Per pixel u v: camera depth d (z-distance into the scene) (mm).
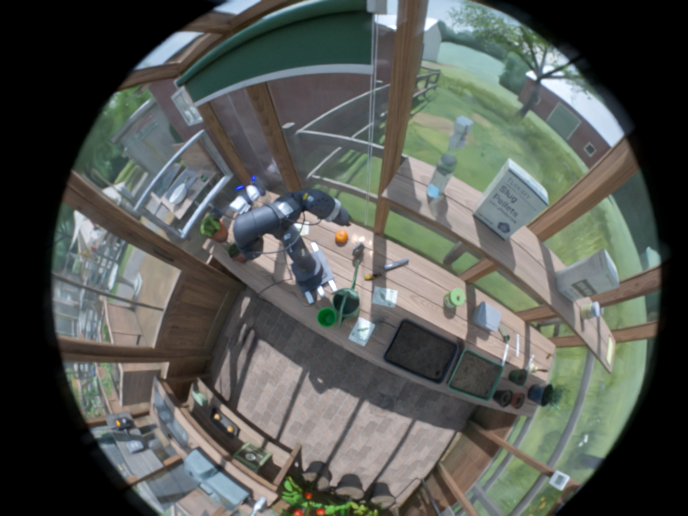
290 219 451
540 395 545
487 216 355
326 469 1099
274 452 1025
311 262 760
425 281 911
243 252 446
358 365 1527
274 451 1029
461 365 741
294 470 1141
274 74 256
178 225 2086
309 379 1488
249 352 1548
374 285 909
